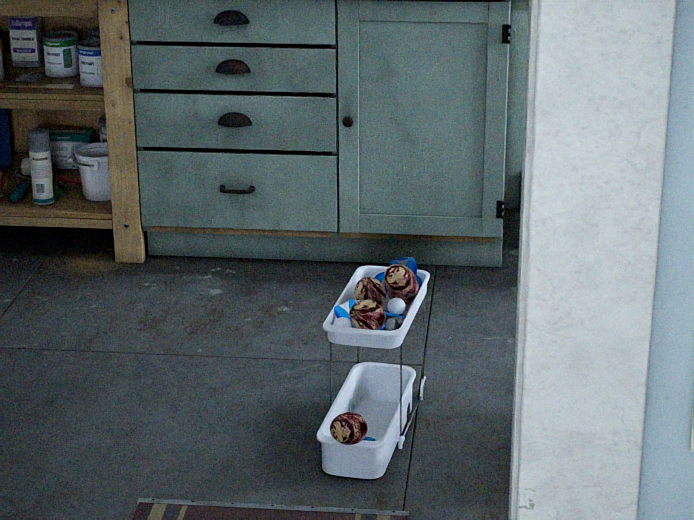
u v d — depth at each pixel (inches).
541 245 46.92
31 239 193.75
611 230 46.50
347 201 180.07
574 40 44.41
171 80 176.73
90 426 147.50
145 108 178.37
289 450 142.89
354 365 159.54
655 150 45.40
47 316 171.57
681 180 46.48
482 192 178.11
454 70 172.95
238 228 182.88
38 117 204.34
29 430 146.83
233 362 160.38
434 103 174.66
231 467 140.02
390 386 150.84
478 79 173.05
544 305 47.67
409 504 133.86
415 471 139.15
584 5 43.99
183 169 180.75
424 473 138.81
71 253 189.18
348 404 148.09
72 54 188.03
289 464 140.46
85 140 198.11
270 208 181.45
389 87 174.51
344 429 133.82
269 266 184.86
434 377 156.83
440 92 174.09
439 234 180.42
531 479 50.05
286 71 174.85
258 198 181.13
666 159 46.28
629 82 44.71
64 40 186.78
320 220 181.35
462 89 173.69
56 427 147.35
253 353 162.36
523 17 193.37
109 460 141.35
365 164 178.34
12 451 143.04
